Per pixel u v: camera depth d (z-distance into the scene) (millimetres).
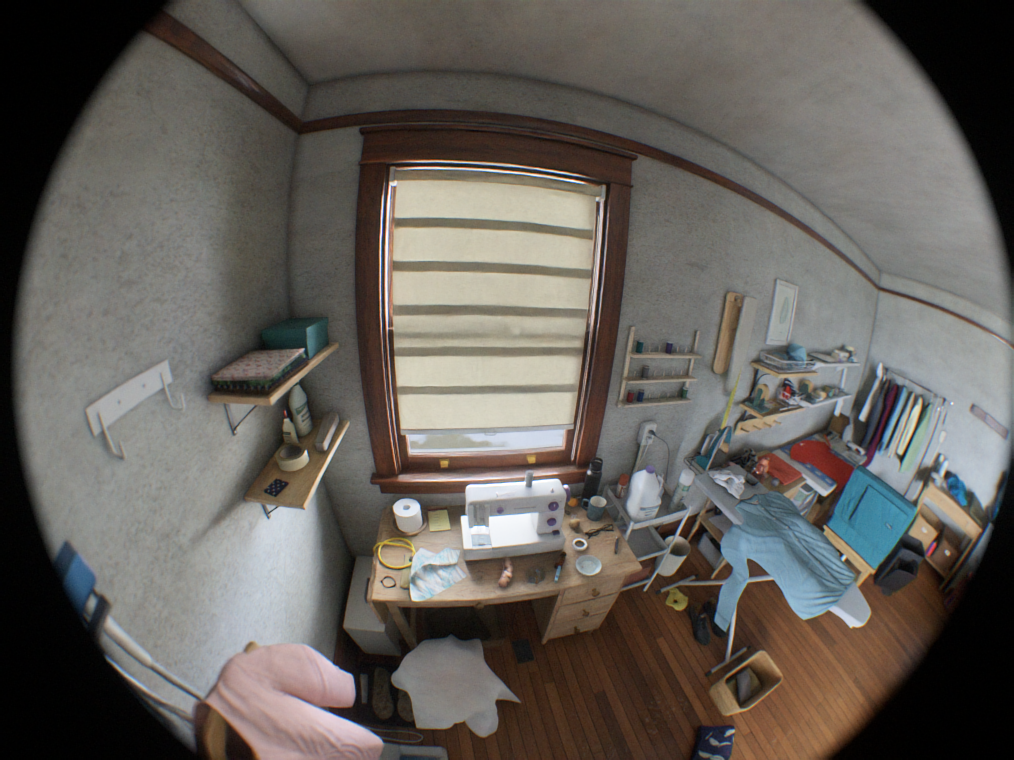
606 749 561
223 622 323
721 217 1174
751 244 1252
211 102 274
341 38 466
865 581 867
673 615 1316
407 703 763
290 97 596
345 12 350
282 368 632
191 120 243
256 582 536
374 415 1150
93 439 133
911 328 1338
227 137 398
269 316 821
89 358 137
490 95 855
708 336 1364
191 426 436
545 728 721
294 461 766
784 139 748
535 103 893
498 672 1043
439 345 1147
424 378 1175
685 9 315
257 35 263
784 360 1293
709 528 1672
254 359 649
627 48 572
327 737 169
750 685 641
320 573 973
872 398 1763
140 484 237
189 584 277
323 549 1068
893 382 1630
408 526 1135
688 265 1221
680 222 1149
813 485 1358
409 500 1210
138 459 247
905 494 1090
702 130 986
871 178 559
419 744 569
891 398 1449
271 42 337
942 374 877
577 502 1363
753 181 1138
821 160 727
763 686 606
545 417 1332
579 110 926
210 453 495
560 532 1120
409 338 1116
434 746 574
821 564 644
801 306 1475
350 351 1071
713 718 563
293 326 797
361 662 948
